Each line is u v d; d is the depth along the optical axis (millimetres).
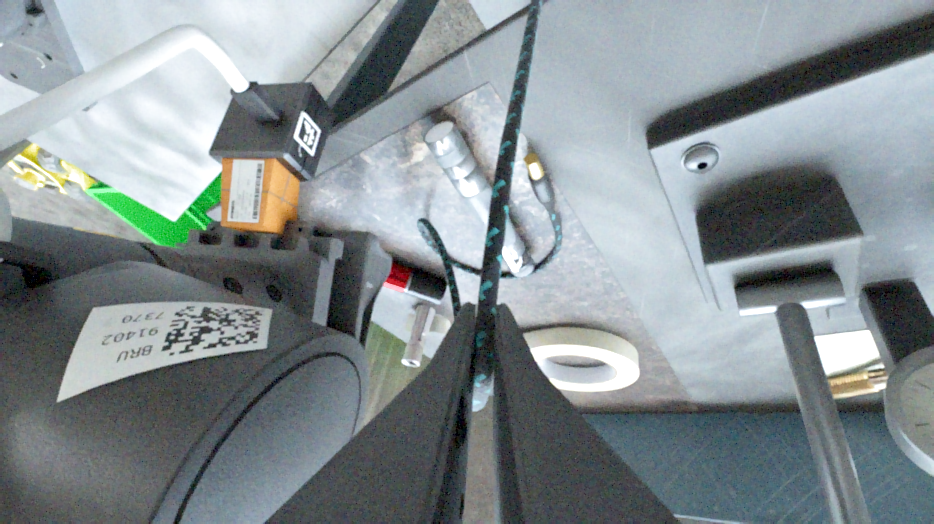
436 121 205
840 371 346
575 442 52
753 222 185
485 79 182
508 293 333
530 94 184
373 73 428
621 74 169
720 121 165
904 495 362
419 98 196
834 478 146
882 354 230
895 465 376
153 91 315
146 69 125
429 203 258
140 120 345
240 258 179
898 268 215
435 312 386
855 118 153
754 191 190
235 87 156
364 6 235
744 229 185
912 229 192
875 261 213
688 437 487
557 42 163
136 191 437
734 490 433
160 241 1721
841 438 150
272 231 177
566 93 180
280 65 277
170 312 69
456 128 197
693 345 354
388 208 269
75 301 68
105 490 51
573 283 305
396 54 469
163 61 129
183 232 1819
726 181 188
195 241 185
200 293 78
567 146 204
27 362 60
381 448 50
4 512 54
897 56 136
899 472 372
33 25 262
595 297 316
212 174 389
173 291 76
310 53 265
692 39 153
